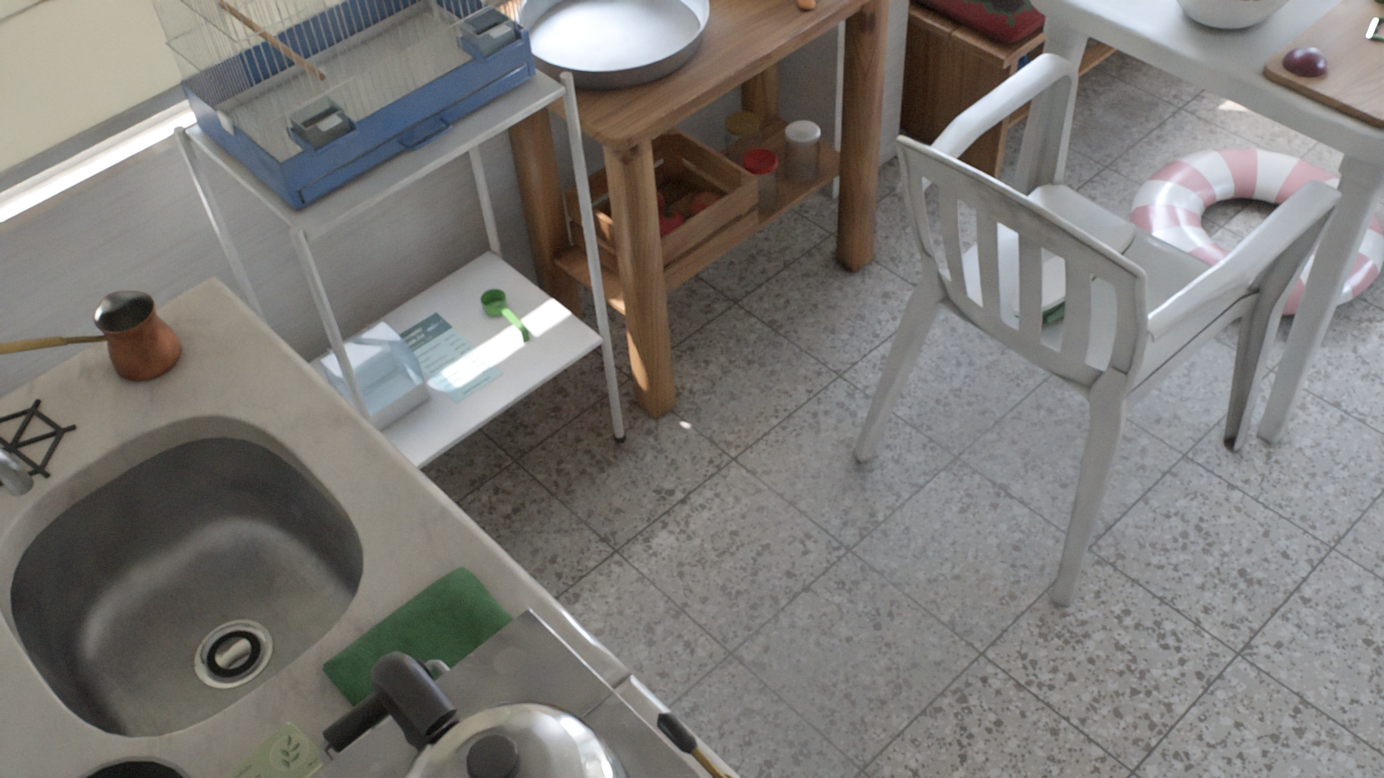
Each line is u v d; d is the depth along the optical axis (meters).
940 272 2.185
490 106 1.949
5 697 1.291
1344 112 2.014
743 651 2.279
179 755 1.240
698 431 2.608
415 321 2.428
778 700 2.214
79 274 2.048
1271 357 2.652
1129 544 2.379
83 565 1.537
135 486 1.543
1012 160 3.097
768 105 2.822
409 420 2.270
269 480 1.585
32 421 1.529
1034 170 2.442
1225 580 2.319
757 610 2.332
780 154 2.765
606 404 2.668
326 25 2.000
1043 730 2.153
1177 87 3.244
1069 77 2.279
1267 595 2.295
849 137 2.636
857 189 2.710
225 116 1.801
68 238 2.002
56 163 1.873
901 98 3.134
